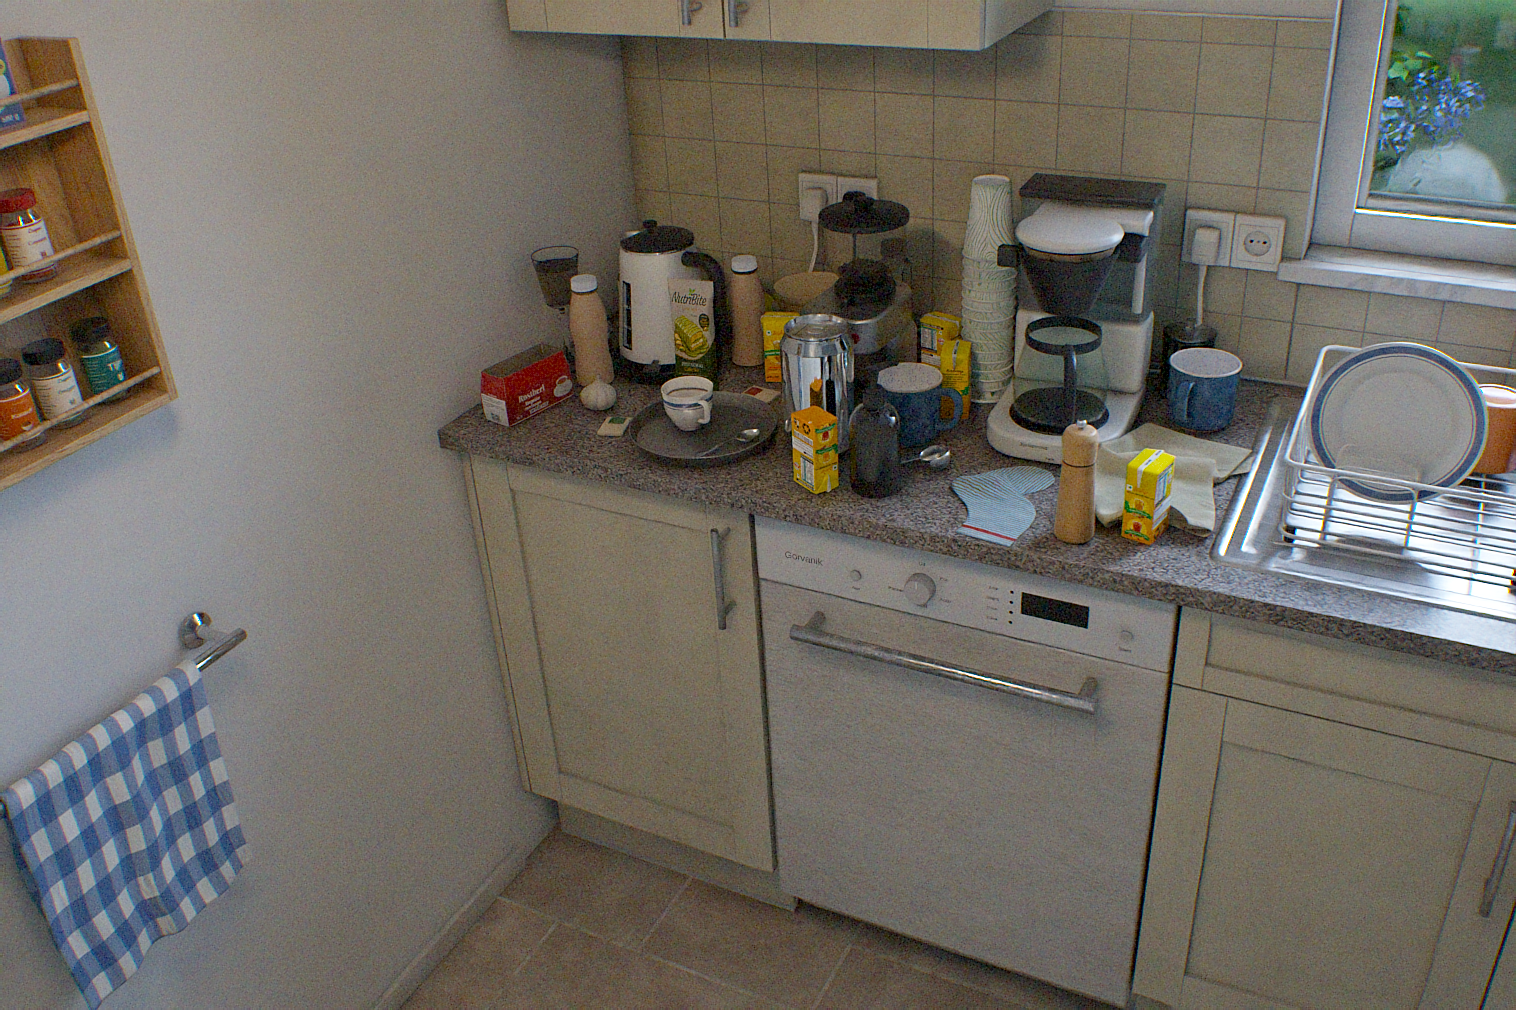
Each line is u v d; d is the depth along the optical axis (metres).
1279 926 1.820
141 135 1.501
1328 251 1.974
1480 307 1.861
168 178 1.545
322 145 1.748
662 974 2.269
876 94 2.132
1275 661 1.633
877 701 1.966
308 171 1.735
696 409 1.973
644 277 2.099
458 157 1.991
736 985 2.240
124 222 1.406
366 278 1.867
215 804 1.688
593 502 2.036
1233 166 1.930
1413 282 1.867
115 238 1.416
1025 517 1.739
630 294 2.123
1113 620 1.707
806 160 2.245
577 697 2.284
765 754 2.125
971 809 1.980
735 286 2.143
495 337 2.153
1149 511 1.646
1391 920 1.730
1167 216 2.009
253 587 1.785
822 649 1.968
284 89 1.673
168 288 1.574
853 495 1.818
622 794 2.340
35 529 1.474
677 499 1.954
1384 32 1.850
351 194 1.811
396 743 2.117
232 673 1.779
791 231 2.322
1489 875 1.622
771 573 1.939
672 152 2.358
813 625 1.909
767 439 1.939
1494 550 1.576
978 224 1.915
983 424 1.980
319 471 1.856
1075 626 1.738
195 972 1.813
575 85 2.215
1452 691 1.542
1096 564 1.638
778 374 2.140
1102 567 1.631
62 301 1.446
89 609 1.557
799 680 2.019
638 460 1.941
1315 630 1.535
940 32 1.708
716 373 2.099
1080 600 1.716
